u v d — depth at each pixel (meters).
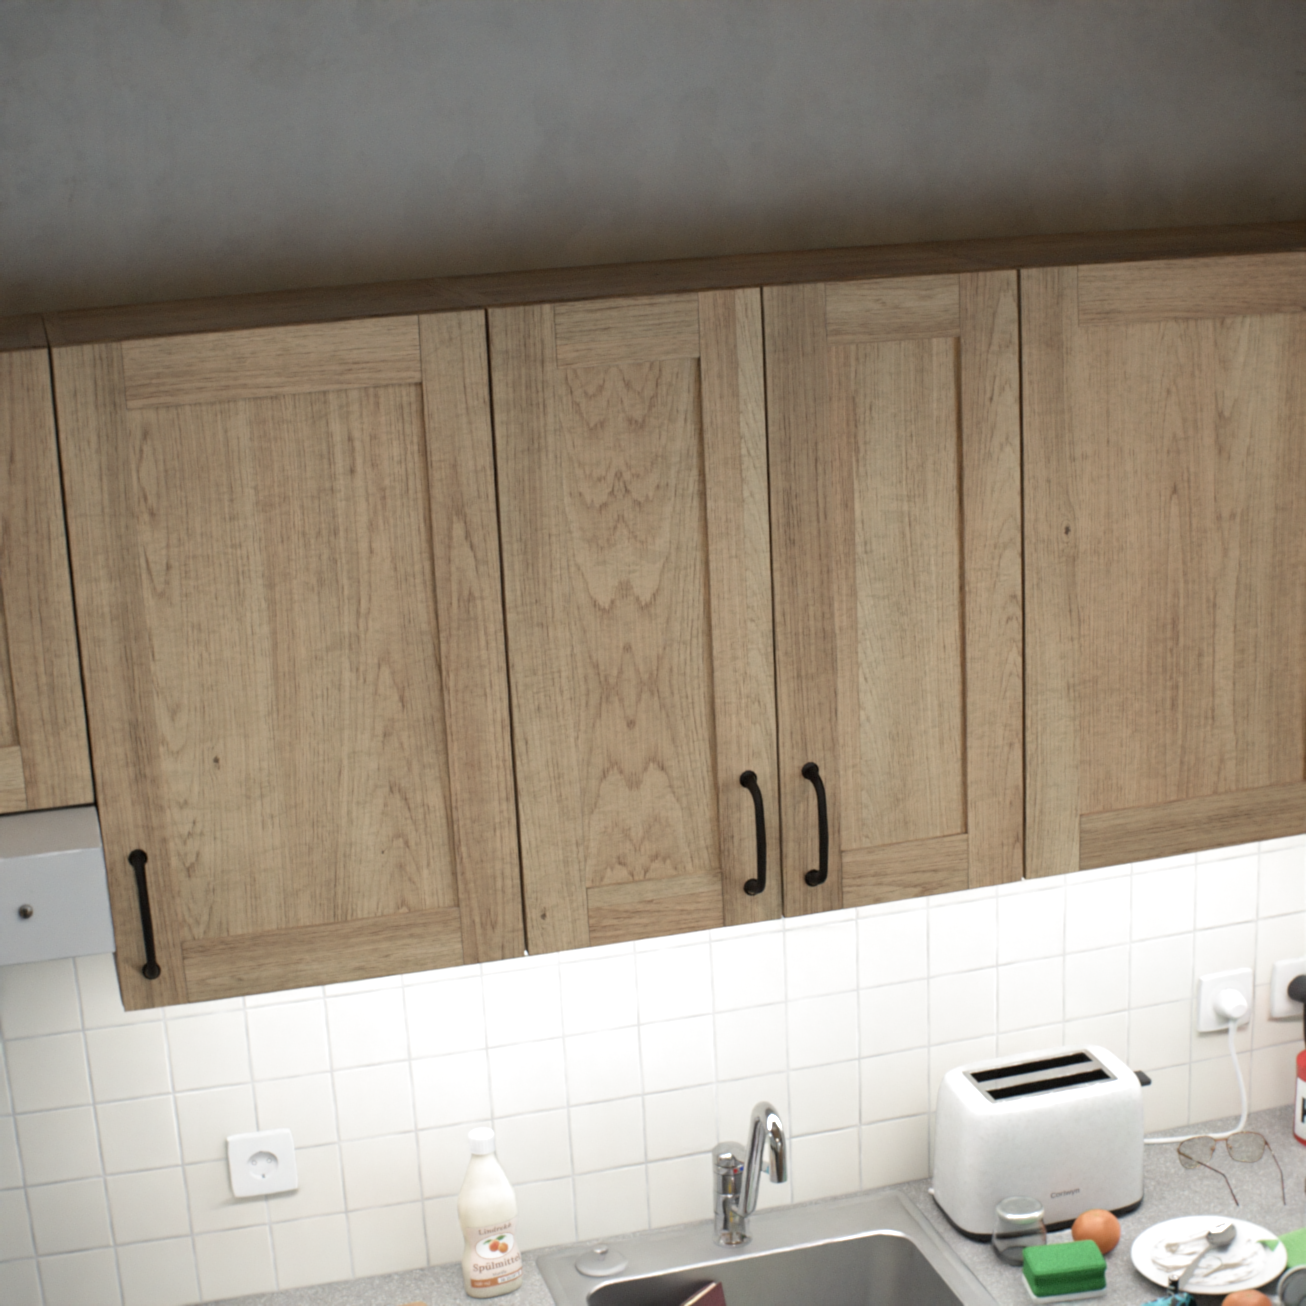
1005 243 2.892
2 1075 2.850
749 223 2.882
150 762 2.484
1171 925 3.271
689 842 2.687
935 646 2.717
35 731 2.442
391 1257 3.053
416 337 2.462
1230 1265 2.957
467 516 2.521
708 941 3.075
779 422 2.595
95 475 2.401
